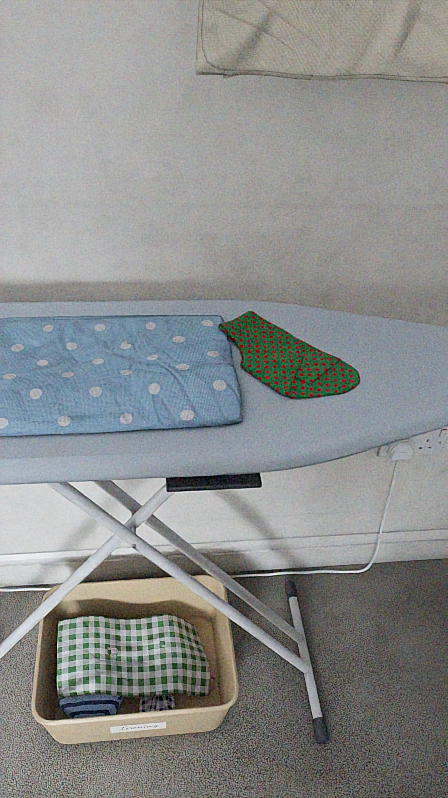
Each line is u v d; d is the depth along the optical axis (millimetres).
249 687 1472
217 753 1366
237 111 938
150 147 959
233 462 794
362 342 977
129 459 780
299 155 992
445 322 1238
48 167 962
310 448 811
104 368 877
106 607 1528
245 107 936
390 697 1473
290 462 811
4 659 1488
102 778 1319
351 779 1343
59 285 1095
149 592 1514
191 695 1399
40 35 848
